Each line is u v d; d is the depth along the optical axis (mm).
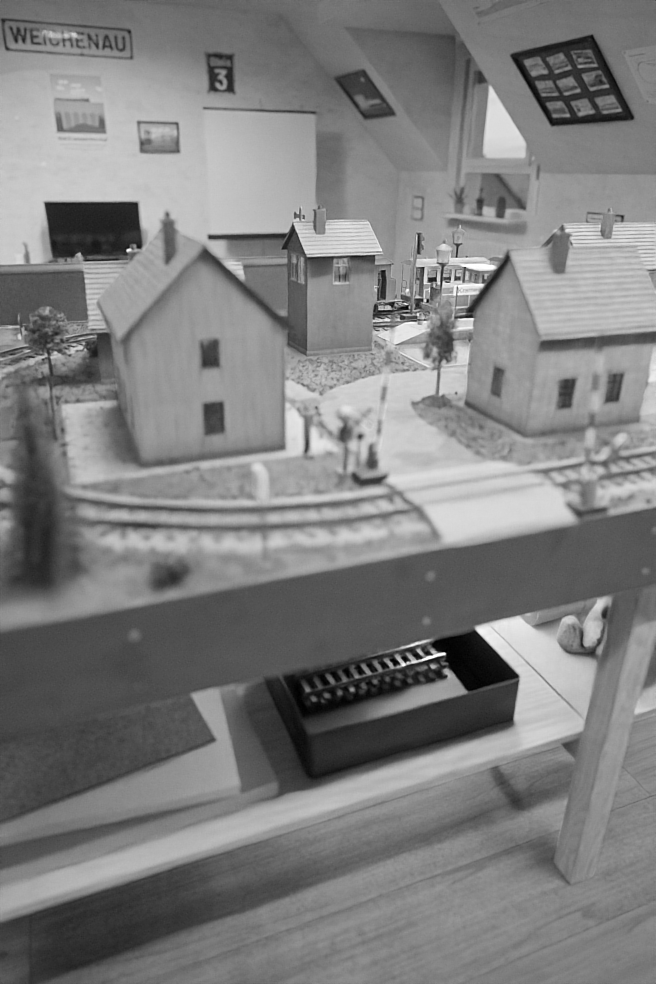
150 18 5362
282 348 1028
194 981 1179
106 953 1219
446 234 5903
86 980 1178
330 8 4756
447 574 837
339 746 1120
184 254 969
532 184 4798
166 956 1216
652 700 1315
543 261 1125
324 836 1438
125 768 1080
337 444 1113
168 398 996
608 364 1160
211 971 1194
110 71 5406
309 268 1563
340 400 1331
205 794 1051
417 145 5762
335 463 1049
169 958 1213
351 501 907
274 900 1311
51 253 5547
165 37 5446
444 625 870
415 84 5395
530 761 1628
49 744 1123
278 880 1348
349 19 4806
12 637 667
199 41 5539
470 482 954
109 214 5587
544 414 1153
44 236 5692
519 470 995
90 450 1084
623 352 1161
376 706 1287
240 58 5689
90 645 701
